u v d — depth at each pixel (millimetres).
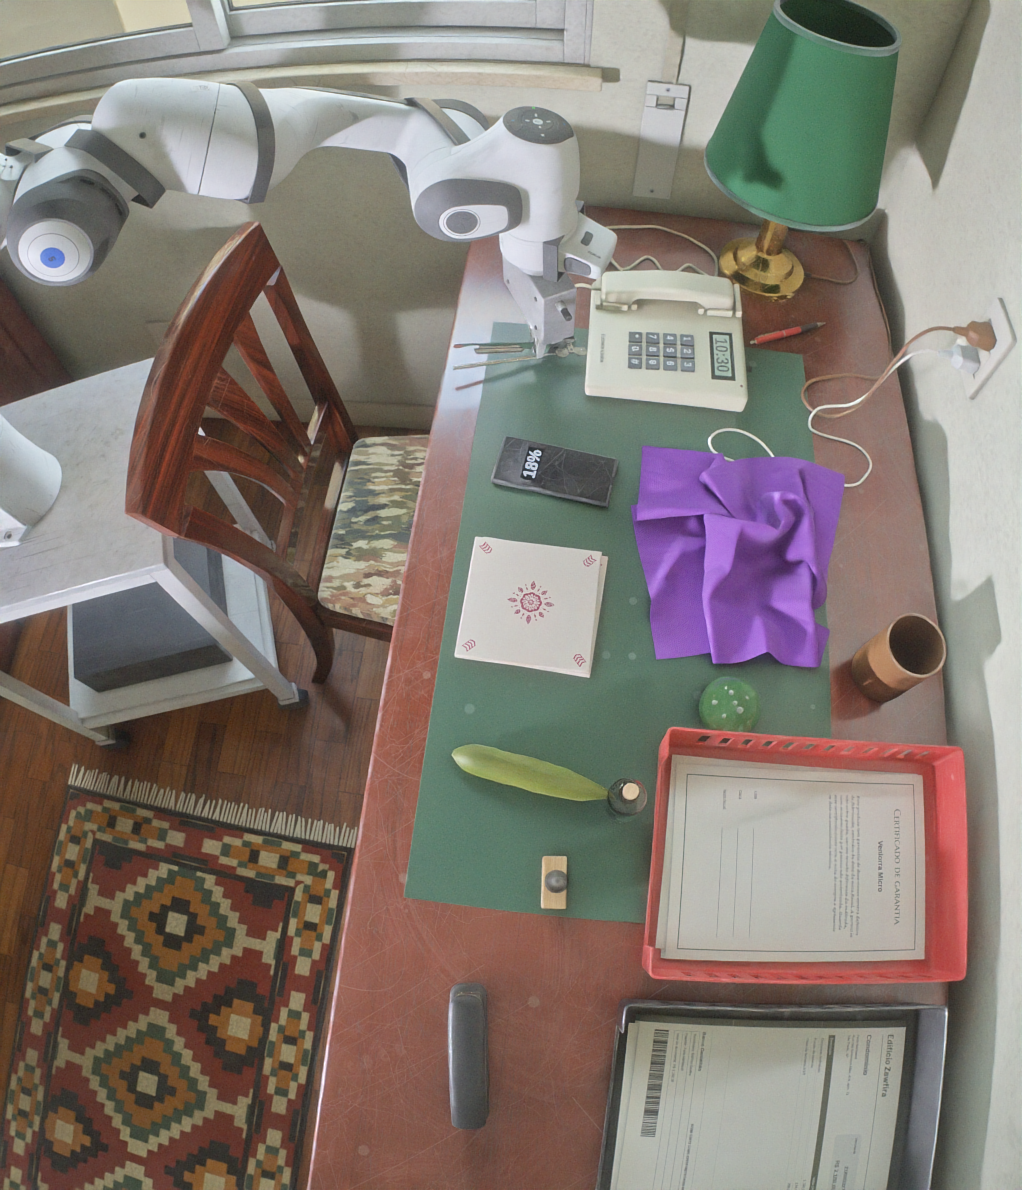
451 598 894
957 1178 581
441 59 991
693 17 870
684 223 1157
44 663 1681
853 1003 688
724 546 865
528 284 853
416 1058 688
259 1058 1314
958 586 859
